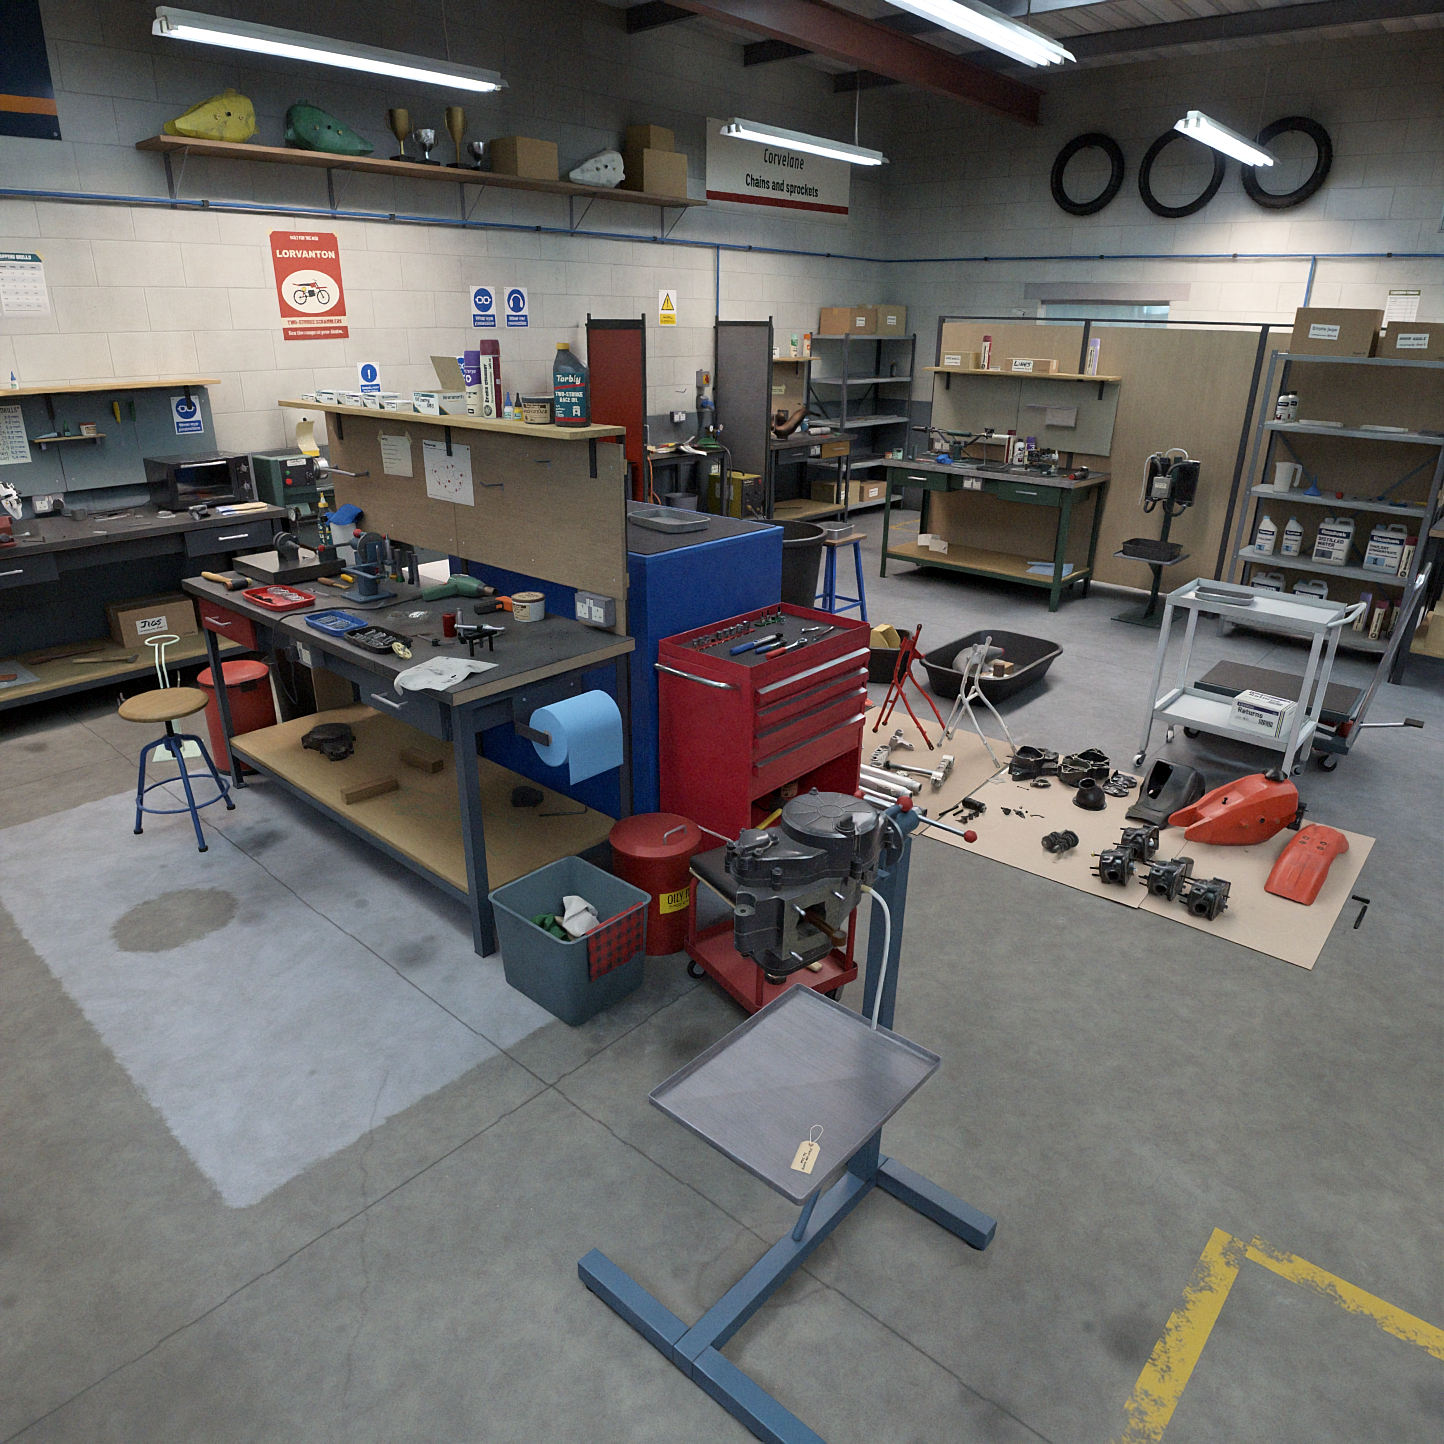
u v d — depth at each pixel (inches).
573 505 123.76
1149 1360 73.30
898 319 379.77
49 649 202.66
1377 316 210.40
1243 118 294.40
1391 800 163.26
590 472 119.66
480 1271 80.26
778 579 146.43
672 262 306.21
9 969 116.19
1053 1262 81.52
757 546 140.68
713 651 128.51
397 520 152.50
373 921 127.46
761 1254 82.23
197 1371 71.46
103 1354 72.32
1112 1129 95.42
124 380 202.28
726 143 309.18
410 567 147.13
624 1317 75.90
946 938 125.53
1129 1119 96.64
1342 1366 72.47
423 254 244.46
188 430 213.11
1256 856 145.17
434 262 247.26
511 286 265.82
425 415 127.62
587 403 113.24
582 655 118.12
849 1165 87.25
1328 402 231.86
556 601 139.42
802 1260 80.74
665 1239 83.51
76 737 181.65
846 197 359.79
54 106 179.81
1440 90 261.00
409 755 151.48
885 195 377.12
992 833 151.24
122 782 164.24
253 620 138.36
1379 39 266.52
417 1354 73.39
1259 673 187.41
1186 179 309.80
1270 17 251.48
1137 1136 94.56
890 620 259.08
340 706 174.18
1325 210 287.44
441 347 255.21
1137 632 252.21
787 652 128.48
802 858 61.51
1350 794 165.29
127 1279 78.39
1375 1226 84.37
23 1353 72.03
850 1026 79.72
